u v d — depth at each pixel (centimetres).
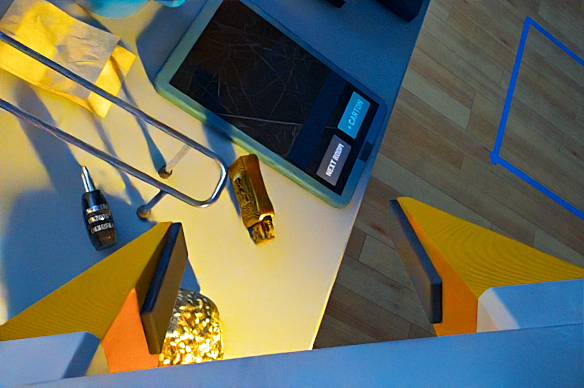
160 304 9.0
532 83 188.7
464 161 164.1
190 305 36.3
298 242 44.8
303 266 44.5
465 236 9.0
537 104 187.1
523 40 192.0
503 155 172.9
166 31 43.9
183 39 43.2
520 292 6.4
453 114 166.8
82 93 38.0
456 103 168.7
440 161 159.5
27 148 36.9
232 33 45.5
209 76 43.4
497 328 6.1
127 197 39.2
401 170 151.6
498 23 187.9
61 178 37.4
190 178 41.8
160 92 41.6
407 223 10.3
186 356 34.5
